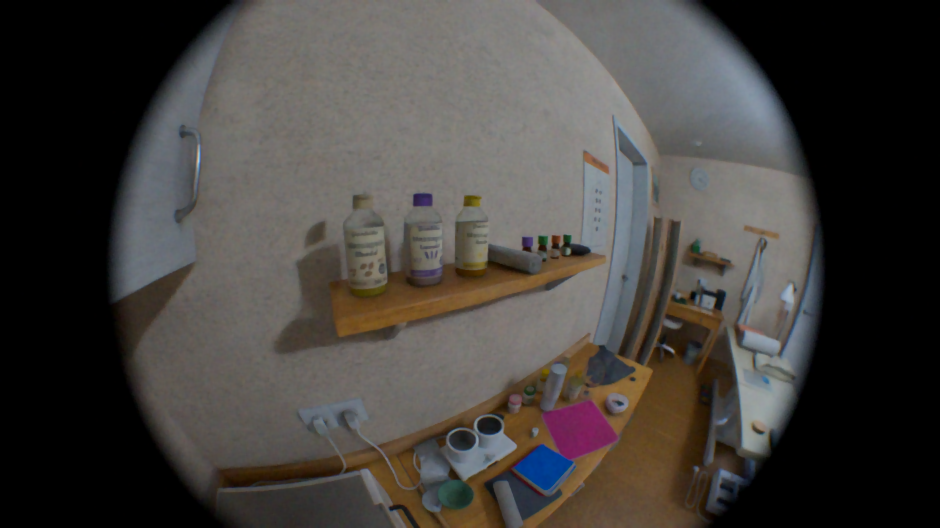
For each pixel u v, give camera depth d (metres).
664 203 2.034
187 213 0.132
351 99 0.286
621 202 1.398
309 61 0.209
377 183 0.362
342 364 0.390
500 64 0.428
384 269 0.304
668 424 1.033
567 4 0.383
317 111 0.260
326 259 0.341
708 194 1.477
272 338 0.297
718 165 1.252
